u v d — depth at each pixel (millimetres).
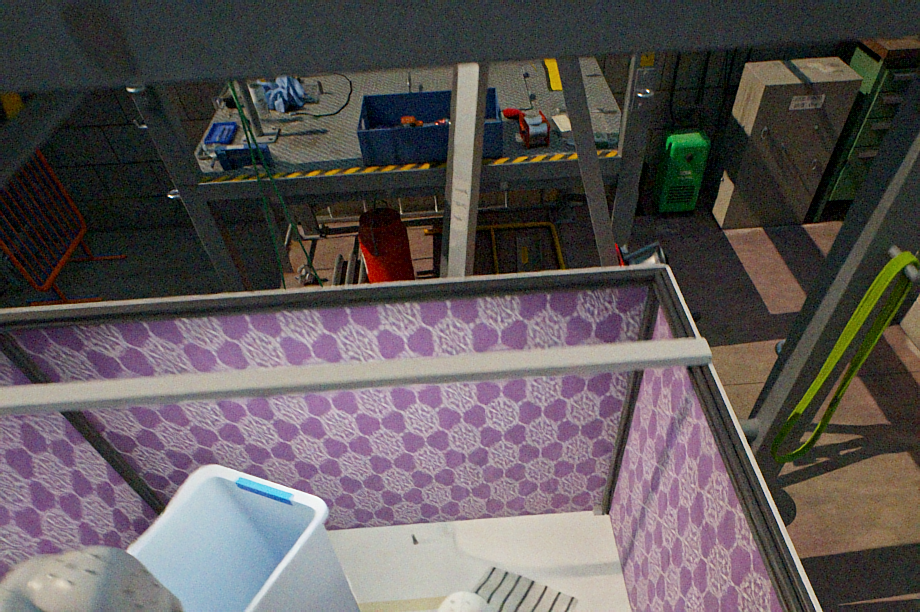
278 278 3519
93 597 467
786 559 511
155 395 642
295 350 858
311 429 1001
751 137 3224
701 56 3311
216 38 609
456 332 851
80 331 804
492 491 1194
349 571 1211
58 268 3376
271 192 2172
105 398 641
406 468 1111
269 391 649
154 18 592
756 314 3162
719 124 3617
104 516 992
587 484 1198
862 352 985
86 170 3594
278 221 3924
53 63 617
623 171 2199
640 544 1028
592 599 1155
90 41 603
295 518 926
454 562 1215
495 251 3566
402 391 942
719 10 617
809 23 632
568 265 3507
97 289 3512
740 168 3362
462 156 1225
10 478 802
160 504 1141
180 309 768
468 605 674
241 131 2396
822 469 2514
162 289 3490
